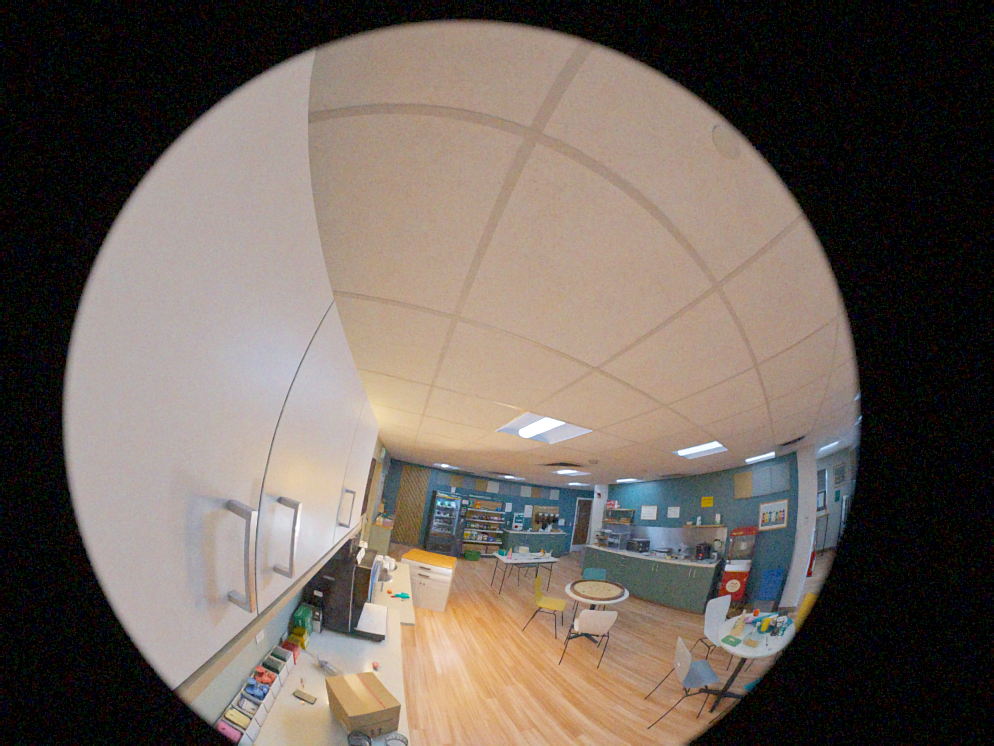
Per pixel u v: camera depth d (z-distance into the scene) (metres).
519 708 0.749
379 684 0.398
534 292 0.575
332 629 0.818
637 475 3.313
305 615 0.710
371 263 0.541
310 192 0.108
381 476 4.584
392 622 1.136
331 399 0.364
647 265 0.364
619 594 1.842
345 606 0.897
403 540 5.963
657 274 0.372
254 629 0.106
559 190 0.279
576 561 5.843
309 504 0.326
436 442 2.908
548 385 1.072
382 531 4.250
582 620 1.500
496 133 0.185
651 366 0.721
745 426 0.827
